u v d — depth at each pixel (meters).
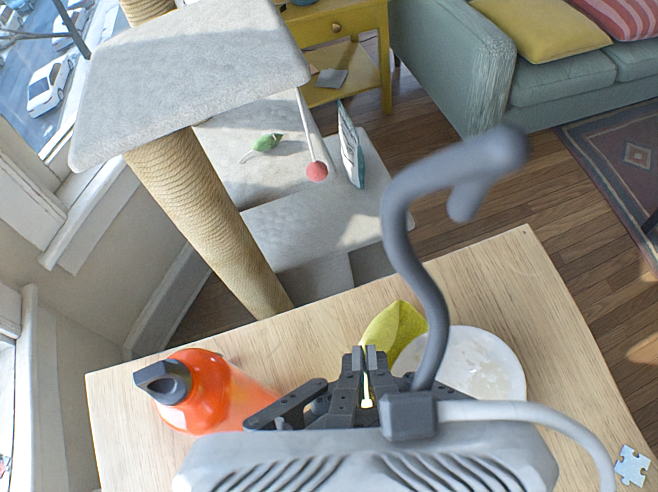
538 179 1.444
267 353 0.503
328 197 0.993
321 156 0.710
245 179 0.707
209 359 0.300
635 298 1.147
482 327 0.481
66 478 0.618
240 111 0.804
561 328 0.461
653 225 1.190
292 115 0.774
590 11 1.212
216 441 0.087
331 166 0.699
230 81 0.365
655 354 1.039
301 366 0.489
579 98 1.281
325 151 0.718
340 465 0.077
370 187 0.993
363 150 1.057
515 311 0.484
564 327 0.461
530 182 1.442
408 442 0.080
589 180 1.410
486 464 0.071
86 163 0.359
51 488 0.572
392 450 0.079
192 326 1.338
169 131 0.369
